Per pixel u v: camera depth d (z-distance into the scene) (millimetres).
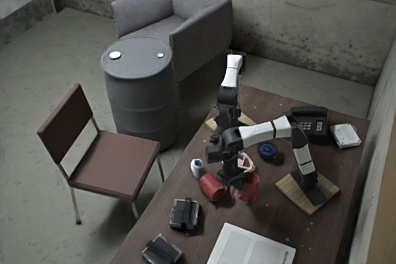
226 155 1430
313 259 1494
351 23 3068
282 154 1870
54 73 3559
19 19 3910
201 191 1727
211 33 2992
